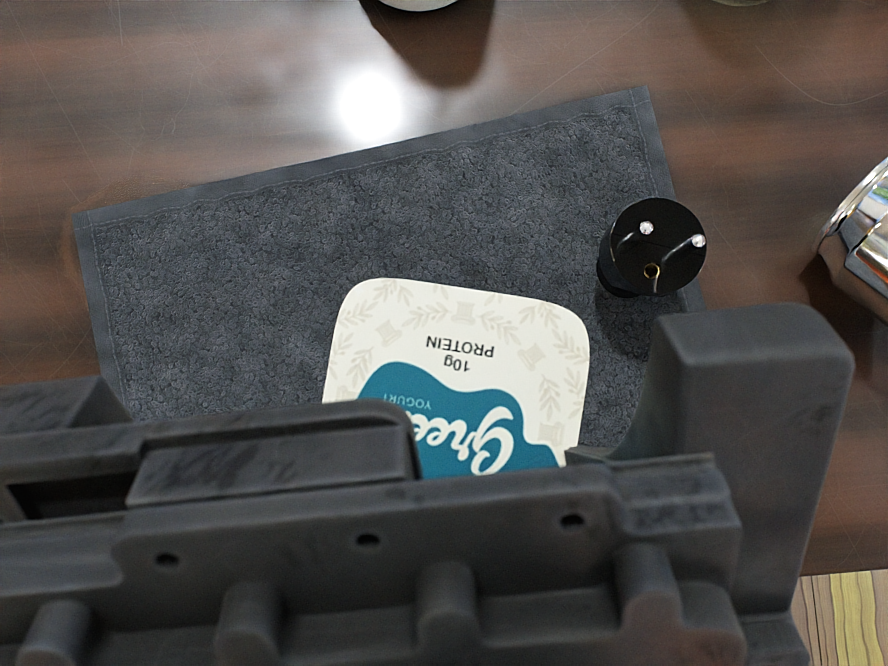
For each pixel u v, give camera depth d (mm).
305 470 77
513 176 334
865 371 330
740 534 74
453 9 347
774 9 349
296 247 328
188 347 323
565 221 332
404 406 181
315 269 327
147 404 320
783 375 86
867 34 348
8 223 333
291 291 326
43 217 333
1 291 329
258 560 74
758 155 340
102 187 335
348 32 345
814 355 84
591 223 332
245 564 74
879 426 327
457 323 181
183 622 79
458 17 346
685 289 329
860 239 286
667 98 343
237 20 345
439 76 343
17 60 341
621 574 73
